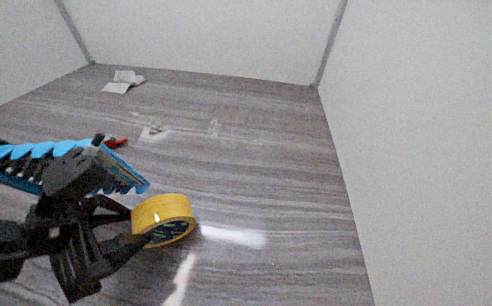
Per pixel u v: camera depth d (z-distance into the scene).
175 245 0.313
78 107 0.594
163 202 0.269
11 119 0.523
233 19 0.678
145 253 0.298
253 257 0.309
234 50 0.768
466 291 0.153
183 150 0.484
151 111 0.604
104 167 0.176
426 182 0.219
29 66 0.636
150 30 0.744
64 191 0.145
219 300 0.260
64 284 0.155
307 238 0.340
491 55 0.160
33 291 0.241
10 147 0.204
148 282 0.268
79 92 0.667
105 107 0.604
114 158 0.234
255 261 0.305
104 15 0.715
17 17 0.572
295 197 0.405
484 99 0.164
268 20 0.665
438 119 0.214
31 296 0.236
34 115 0.545
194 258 0.300
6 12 0.542
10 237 0.127
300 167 0.471
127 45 0.804
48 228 0.154
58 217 0.157
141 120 0.564
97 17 0.724
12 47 0.576
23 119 0.527
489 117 0.158
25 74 0.628
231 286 0.275
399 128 0.282
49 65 0.704
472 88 0.176
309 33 0.677
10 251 0.126
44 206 0.153
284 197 0.403
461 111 0.186
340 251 0.325
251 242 0.328
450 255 0.174
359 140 0.404
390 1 0.337
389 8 0.339
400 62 0.296
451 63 0.203
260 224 0.355
